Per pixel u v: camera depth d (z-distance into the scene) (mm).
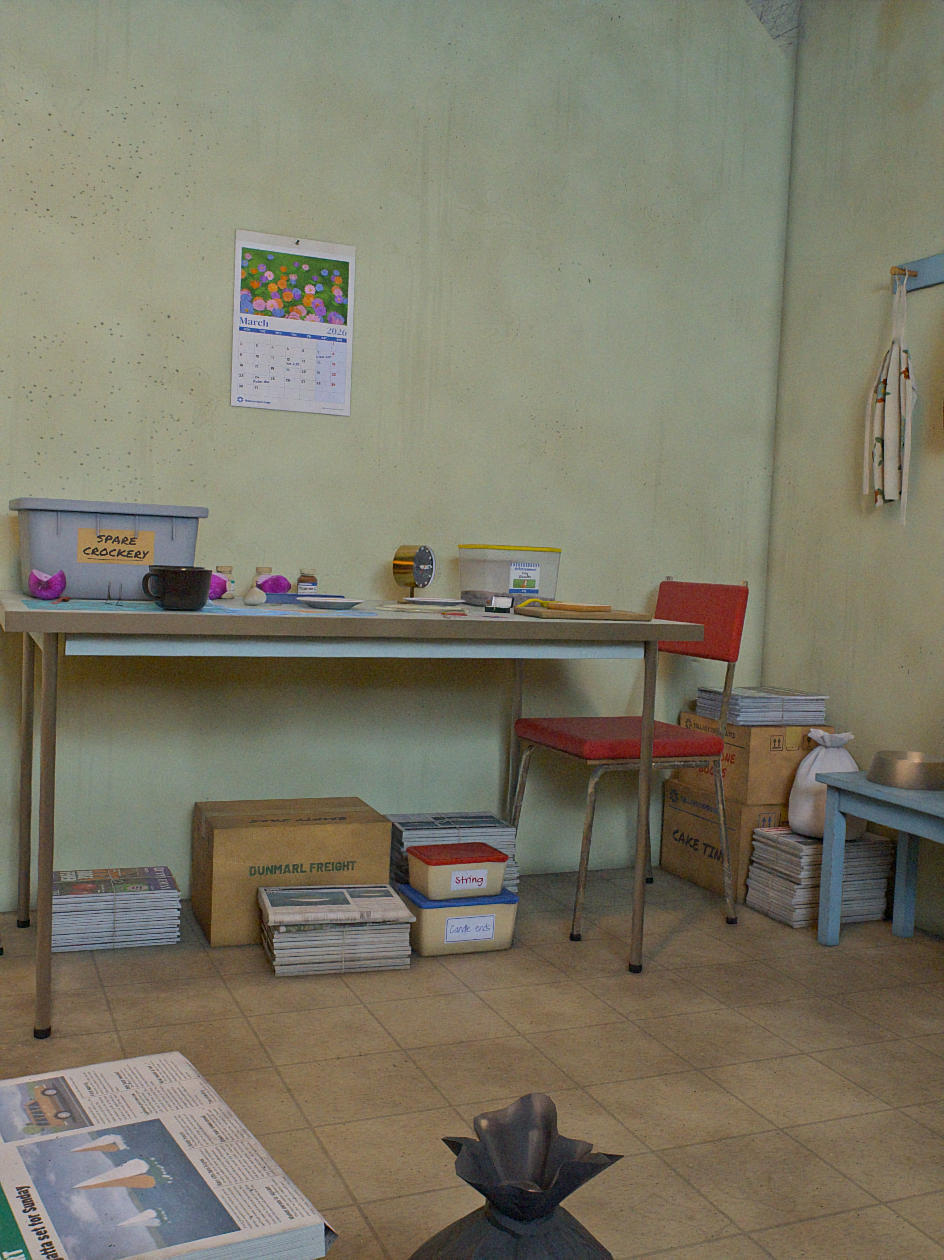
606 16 3266
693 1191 1700
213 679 2984
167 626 2094
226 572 2778
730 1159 1796
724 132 3436
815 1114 1957
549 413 3287
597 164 3288
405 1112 1903
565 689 3368
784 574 3524
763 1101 1997
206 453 2937
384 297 3082
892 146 3141
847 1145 1856
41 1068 2005
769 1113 1954
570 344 3296
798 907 2966
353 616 2274
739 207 3473
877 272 3186
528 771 3342
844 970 2670
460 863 2653
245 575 2996
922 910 3005
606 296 3328
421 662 3195
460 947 2663
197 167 2880
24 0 2707
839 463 3312
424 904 2619
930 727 2989
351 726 3132
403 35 3052
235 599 2781
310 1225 757
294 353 2999
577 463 3331
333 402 3047
